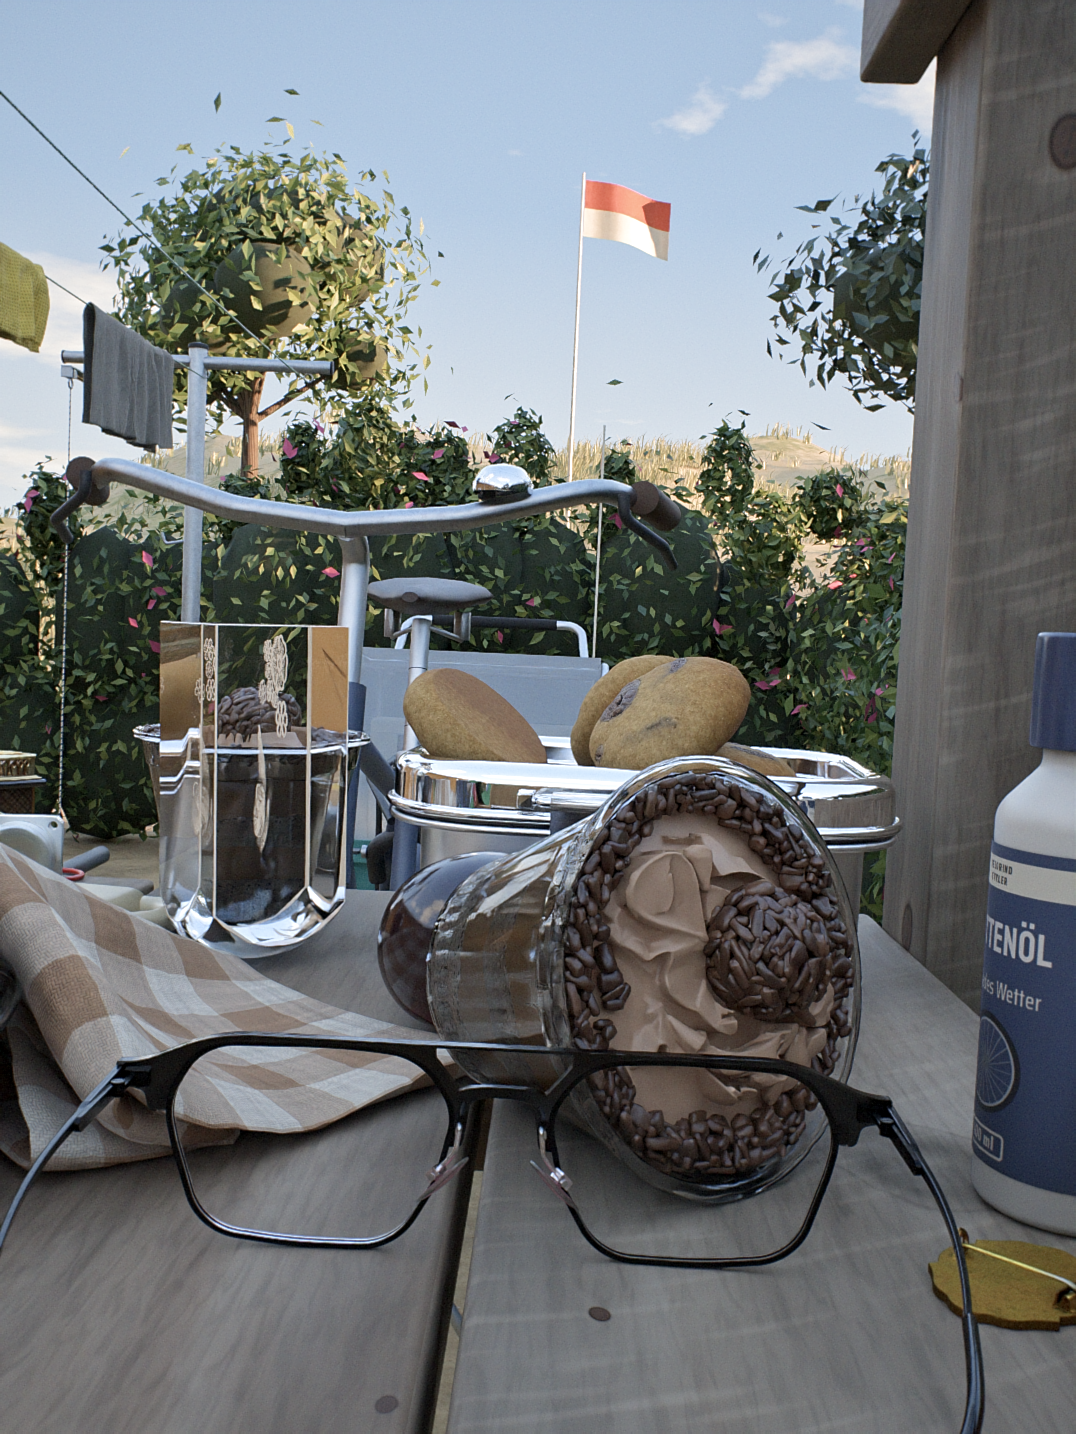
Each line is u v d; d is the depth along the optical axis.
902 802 0.552
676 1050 0.283
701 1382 0.213
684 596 5.138
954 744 0.503
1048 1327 0.234
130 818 5.484
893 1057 0.388
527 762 0.461
